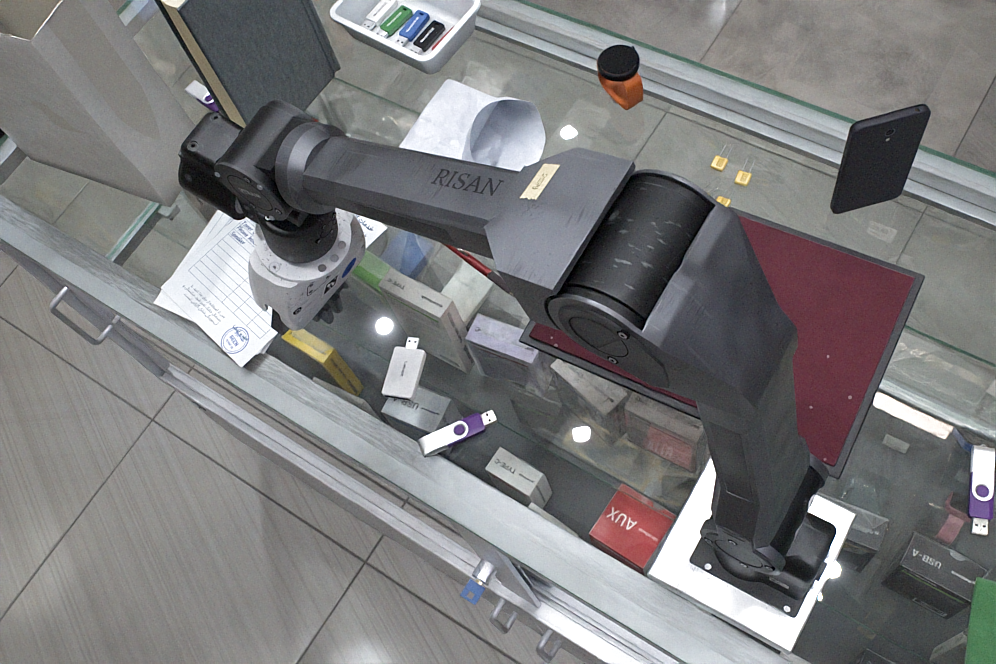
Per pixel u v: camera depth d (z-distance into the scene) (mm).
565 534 852
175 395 2086
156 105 1007
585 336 472
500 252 468
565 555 844
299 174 573
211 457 2007
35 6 974
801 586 719
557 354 914
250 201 626
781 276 904
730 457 558
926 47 2127
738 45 2219
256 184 588
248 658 1812
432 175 519
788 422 554
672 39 2261
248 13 955
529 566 845
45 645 1894
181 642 1848
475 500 879
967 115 2036
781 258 912
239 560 1899
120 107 963
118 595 1912
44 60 860
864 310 875
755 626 765
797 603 763
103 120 946
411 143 1028
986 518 777
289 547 1892
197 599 1880
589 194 467
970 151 2000
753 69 2182
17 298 2277
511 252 465
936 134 2029
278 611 1841
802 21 2216
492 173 500
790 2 2246
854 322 872
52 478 2052
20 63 888
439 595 1801
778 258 912
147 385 2108
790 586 737
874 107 2084
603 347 470
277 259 729
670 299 442
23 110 1002
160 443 2041
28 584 1957
